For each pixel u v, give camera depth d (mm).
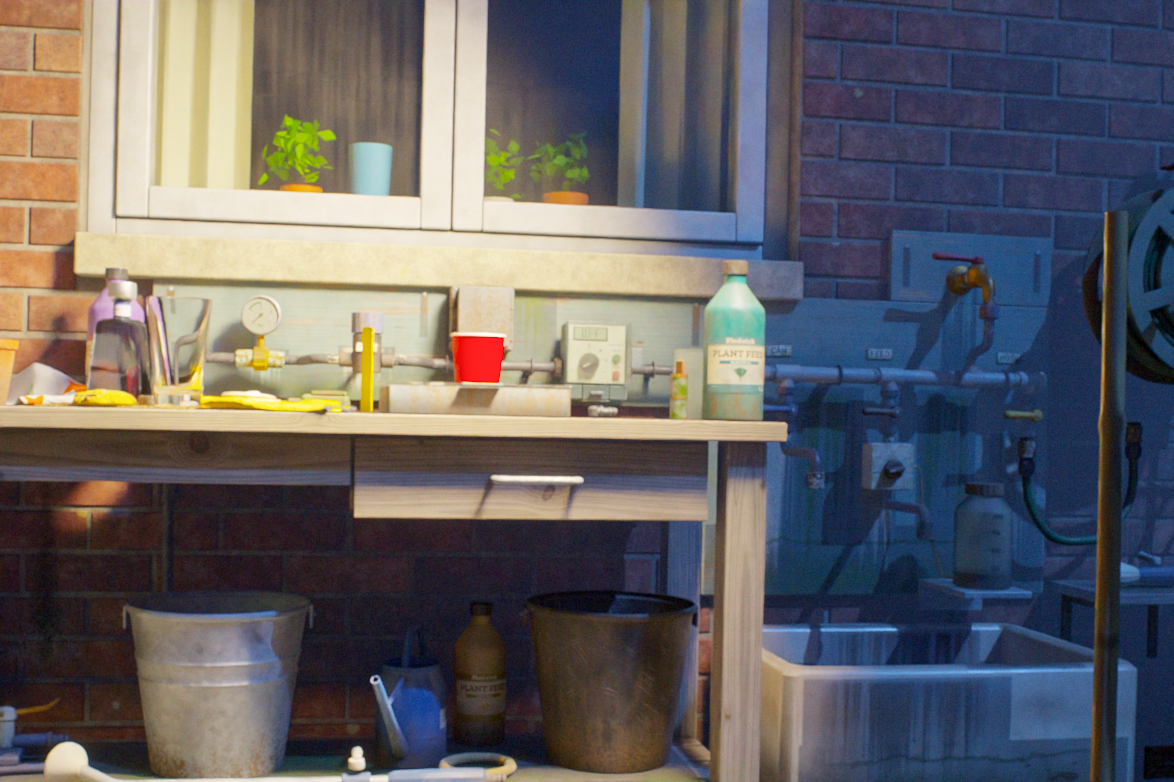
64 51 2231
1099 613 518
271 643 1935
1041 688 2024
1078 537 2483
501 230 2410
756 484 1896
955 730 2002
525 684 2381
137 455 1764
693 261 2378
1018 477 2511
